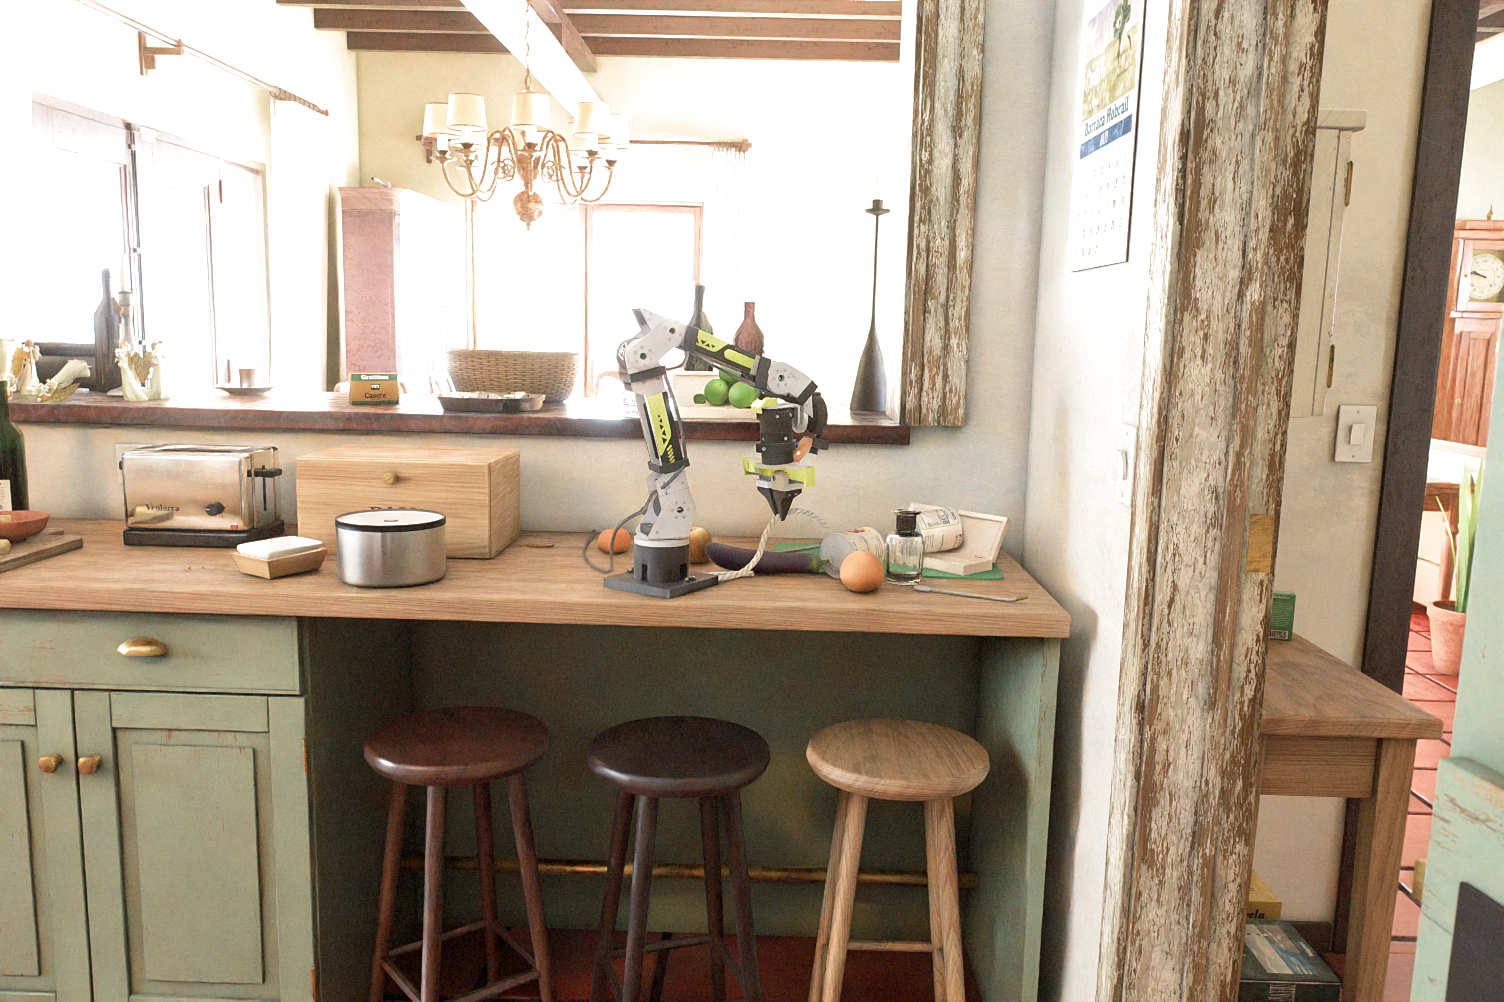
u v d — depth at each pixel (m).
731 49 7.777
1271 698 1.824
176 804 1.970
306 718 1.945
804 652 2.479
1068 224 2.129
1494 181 7.975
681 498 1.925
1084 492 1.969
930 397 2.384
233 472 2.172
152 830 1.978
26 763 1.971
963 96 2.282
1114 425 1.804
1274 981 1.903
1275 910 2.128
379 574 1.888
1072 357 2.074
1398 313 2.362
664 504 1.919
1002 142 2.327
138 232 5.347
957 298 2.341
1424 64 2.288
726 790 1.886
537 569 2.074
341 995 2.136
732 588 1.961
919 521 2.155
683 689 2.497
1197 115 1.490
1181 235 1.525
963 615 1.840
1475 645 0.559
